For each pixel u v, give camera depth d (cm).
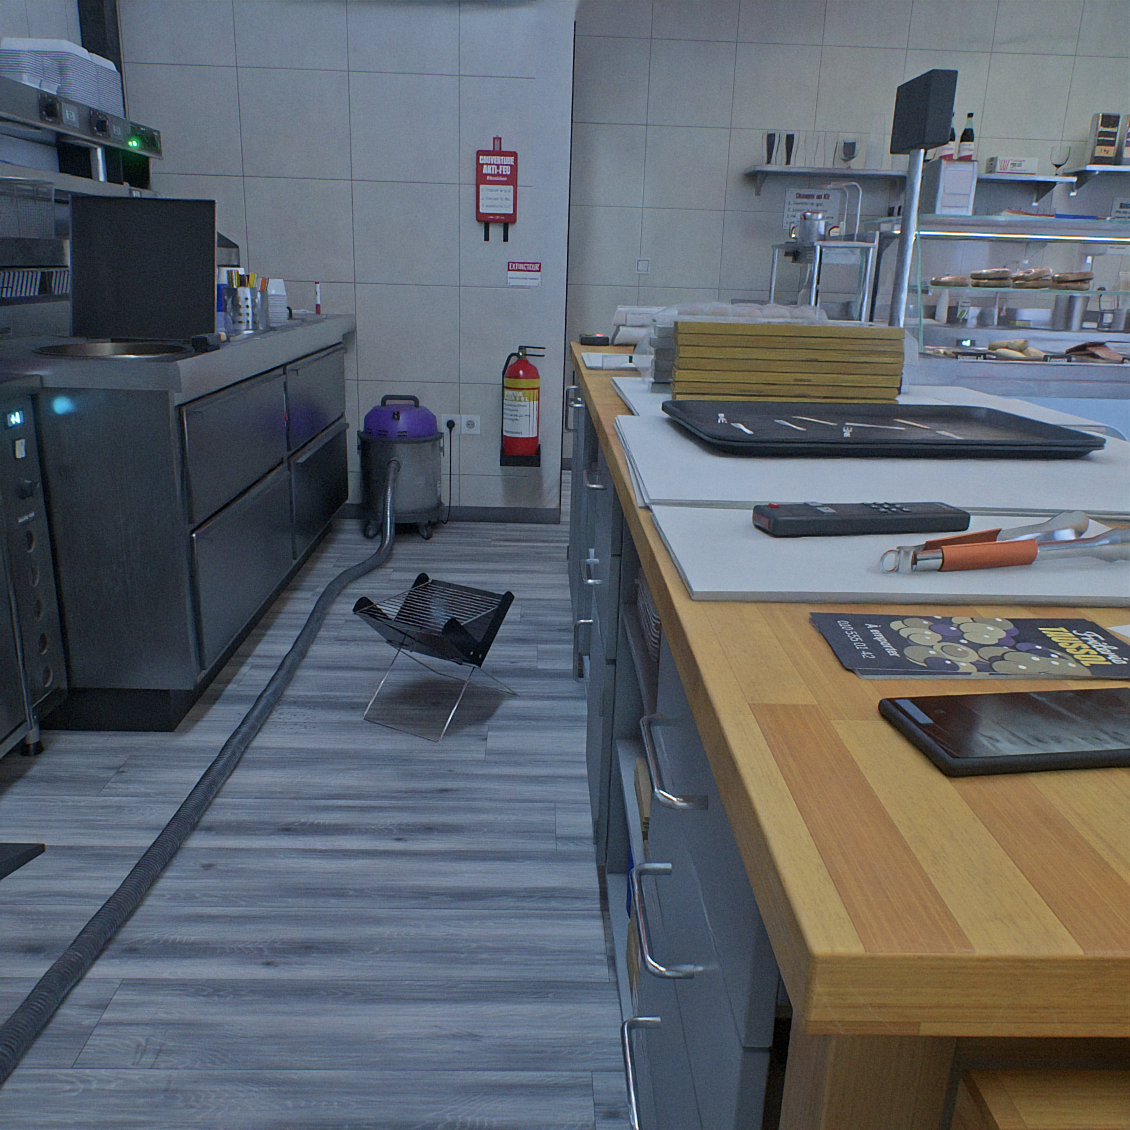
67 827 203.5
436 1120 137.0
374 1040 150.7
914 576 79.9
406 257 418.3
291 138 403.6
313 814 211.2
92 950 163.3
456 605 265.3
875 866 42.3
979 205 535.9
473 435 441.1
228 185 408.2
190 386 223.3
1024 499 107.2
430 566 384.9
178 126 401.2
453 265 419.7
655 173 527.0
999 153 528.4
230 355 251.9
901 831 45.0
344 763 232.9
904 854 43.2
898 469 121.1
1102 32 512.5
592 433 250.9
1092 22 511.0
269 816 209.9
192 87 397.1
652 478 112.0
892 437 138.1
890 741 53.7
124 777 223.5
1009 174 508.2
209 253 256.0
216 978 162.5
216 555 249.3
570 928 177.6
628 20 505.2
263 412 289.4
